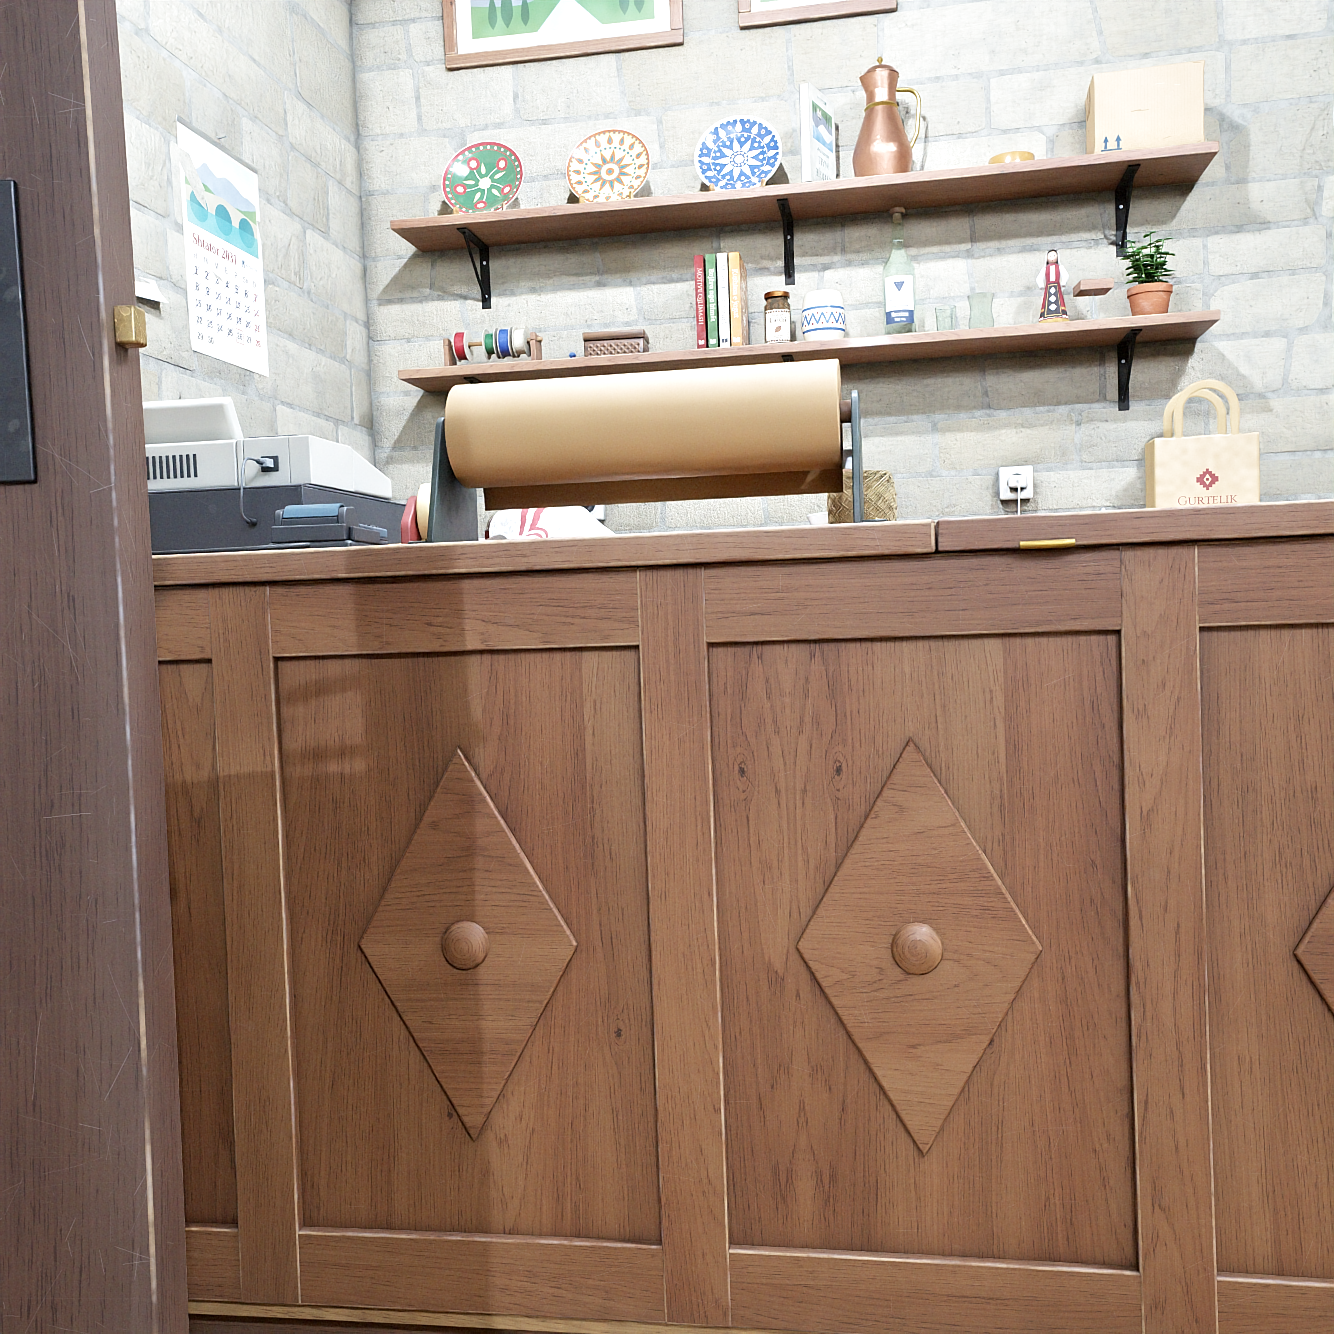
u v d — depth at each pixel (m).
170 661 1.412
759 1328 1.325
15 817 0.677
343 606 1.362
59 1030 0.681
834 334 2.909
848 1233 1.318
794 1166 1.324
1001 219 2.964
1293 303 2.872
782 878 1.311
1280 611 1.208
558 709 1.342
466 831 1.356
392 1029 1.390
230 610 1.383
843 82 3.008
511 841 1.348
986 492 2.999
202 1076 1.430
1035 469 2.980
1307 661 1.219
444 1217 1.390
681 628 1.302
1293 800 1.227
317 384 2.929
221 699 1.389
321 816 1.392
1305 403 2.877
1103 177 2.831
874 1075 1.300
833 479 1.447
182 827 1.419
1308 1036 1.235
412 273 3.203
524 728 1.349
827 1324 1.313
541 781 1.349
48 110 0.659
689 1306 1.335
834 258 3.031
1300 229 2.861
